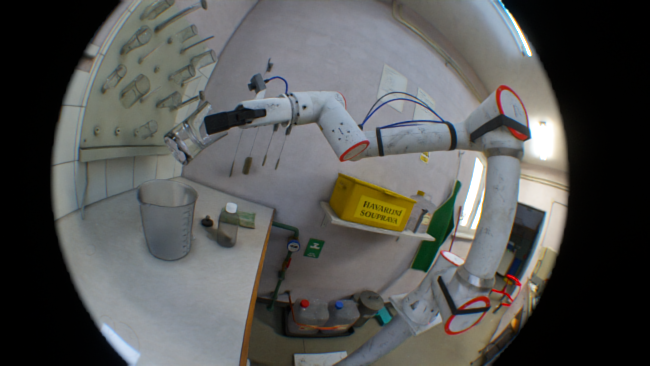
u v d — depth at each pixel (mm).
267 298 955
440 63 816
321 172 842
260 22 629
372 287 1070
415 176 933
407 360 450
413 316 265
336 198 751
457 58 812
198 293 205
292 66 721
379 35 730
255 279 320
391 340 283
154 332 66
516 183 104
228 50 645
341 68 755
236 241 438
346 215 636
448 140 286
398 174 910
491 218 146
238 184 795
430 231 1040
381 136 362
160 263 209
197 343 103
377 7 671
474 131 214
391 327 316
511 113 94
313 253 920
